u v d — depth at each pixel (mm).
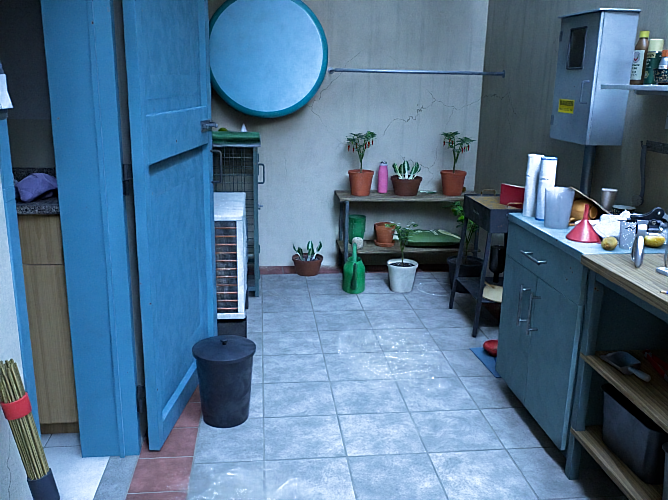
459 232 4753
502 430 2525
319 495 2108
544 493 2143
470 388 2864
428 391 2828
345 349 3248
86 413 2244
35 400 1255
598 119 2723
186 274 2680
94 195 2057
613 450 2039
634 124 2669
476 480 2205
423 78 4434
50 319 2254
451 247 4502
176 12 2423
